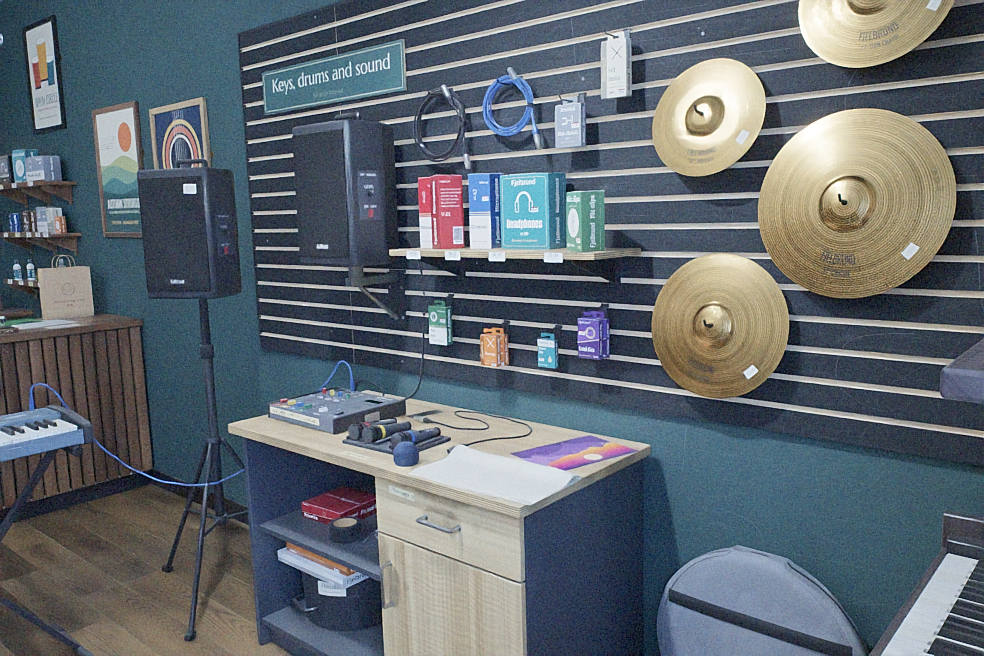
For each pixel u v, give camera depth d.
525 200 2.317
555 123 2.268
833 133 1.828
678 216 2.127
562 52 2.302
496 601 1.929
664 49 2.092
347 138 2.505
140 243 4.220
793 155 1.890
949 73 1.675
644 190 2.184
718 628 2.093
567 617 2.022
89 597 3.139
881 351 1.834
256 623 2.901
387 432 2.341
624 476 2.188
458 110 2.531
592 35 2.233
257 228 3.446
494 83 2.429
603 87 2.154
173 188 2.808
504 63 2.446
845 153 1.805
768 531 2.093
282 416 2.621
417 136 2.658
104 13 4.156
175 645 2.766
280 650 2.715
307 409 2.576
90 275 4.688
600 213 2.091
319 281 3.203
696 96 2.011
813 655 1.931
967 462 1.746
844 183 1.791
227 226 2.894
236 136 3.495
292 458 2.787
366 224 2.582
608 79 2.140
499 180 2.436
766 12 1.907
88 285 4.475
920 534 1.847
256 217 3.440
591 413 2.422
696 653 2.148
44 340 3.949
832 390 1.919
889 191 1.743
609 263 2.252
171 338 4.128
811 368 1.945
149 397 4.383
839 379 1.905
